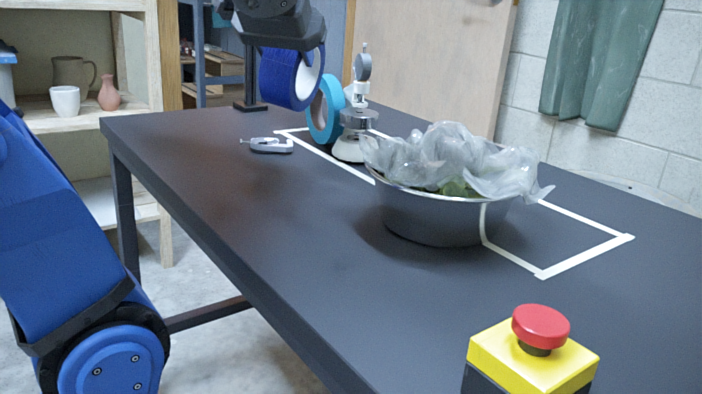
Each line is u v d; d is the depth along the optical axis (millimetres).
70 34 1857
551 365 375
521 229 711
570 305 548
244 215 687
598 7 1670
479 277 586
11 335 1516
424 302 533
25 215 493
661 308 555
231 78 3479
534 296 558
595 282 595
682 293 587
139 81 2051
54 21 1815
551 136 1934
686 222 776
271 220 679
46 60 1842
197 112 1138
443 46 2109
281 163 880
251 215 688
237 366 1468
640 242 701
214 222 662
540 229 715
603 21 1685
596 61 1735
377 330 485
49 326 562
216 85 3632
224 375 1432
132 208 1117
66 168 2006
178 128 1019
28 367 1405
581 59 1724
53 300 555
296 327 506
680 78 1555
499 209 626
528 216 753
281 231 653
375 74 2478
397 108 2395
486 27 1926
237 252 597
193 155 884
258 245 616
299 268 575
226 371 1447
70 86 1634
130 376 591
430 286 561
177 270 1898
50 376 568
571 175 935
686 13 1515
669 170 1624
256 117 1136
